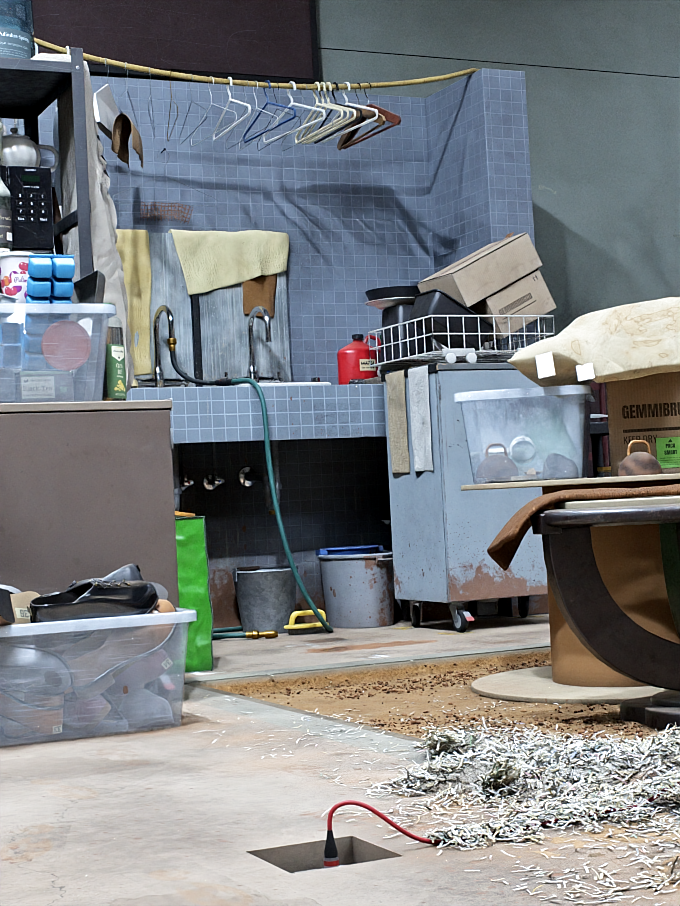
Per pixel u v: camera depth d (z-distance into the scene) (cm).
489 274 555.1
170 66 633.8
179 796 260.2
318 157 623.3
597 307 720.6
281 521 553.7
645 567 393.5
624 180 730.2
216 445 599.8
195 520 457.4
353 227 628.3
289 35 656.4
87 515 374.4
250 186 610.6
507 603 599.7
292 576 578.5
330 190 624.8
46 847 225.1
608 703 373.4
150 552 380.5
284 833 226.8
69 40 616.7
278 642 539.5
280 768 282.8
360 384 575.3
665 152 740.8
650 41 740.3
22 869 211.7
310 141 598.2
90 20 620.7
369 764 282.3
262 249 606.1
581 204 719.6
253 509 604.8
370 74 677.5
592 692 386.3
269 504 581.2
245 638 562.4
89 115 441.7
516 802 240.3
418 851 210.8
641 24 738.6
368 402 576.1
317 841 220.8
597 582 334.4
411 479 558.6
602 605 334.5
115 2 625.3
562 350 387.6
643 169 735.0
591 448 713.9
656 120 739.5
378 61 679.4
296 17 658.1
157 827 235.6
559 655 406.1
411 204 639.7
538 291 564.4
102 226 442.0
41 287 374.8
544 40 715.5
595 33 727.4
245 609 577.2
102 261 440.5
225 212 605.7
